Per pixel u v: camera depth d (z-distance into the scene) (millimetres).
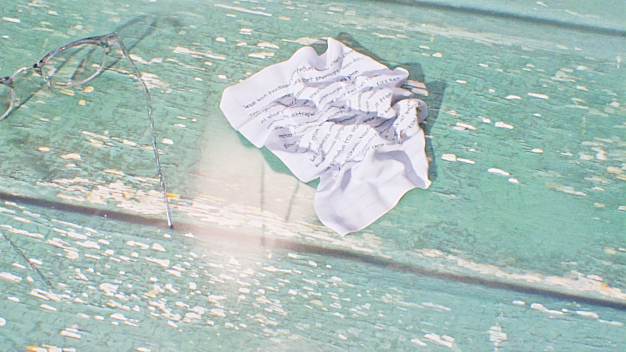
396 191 626
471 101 665
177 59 693
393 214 629
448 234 621
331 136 642
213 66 688
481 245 616
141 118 671
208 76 685
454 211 628
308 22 702
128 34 705
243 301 606
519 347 584
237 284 612
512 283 603
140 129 667
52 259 626
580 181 633
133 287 614
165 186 646
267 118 650
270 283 611
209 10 711
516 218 623
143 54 696
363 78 664
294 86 666
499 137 651
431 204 631
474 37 689
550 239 616
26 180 653
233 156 654
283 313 601
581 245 613
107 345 597
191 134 664
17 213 642
